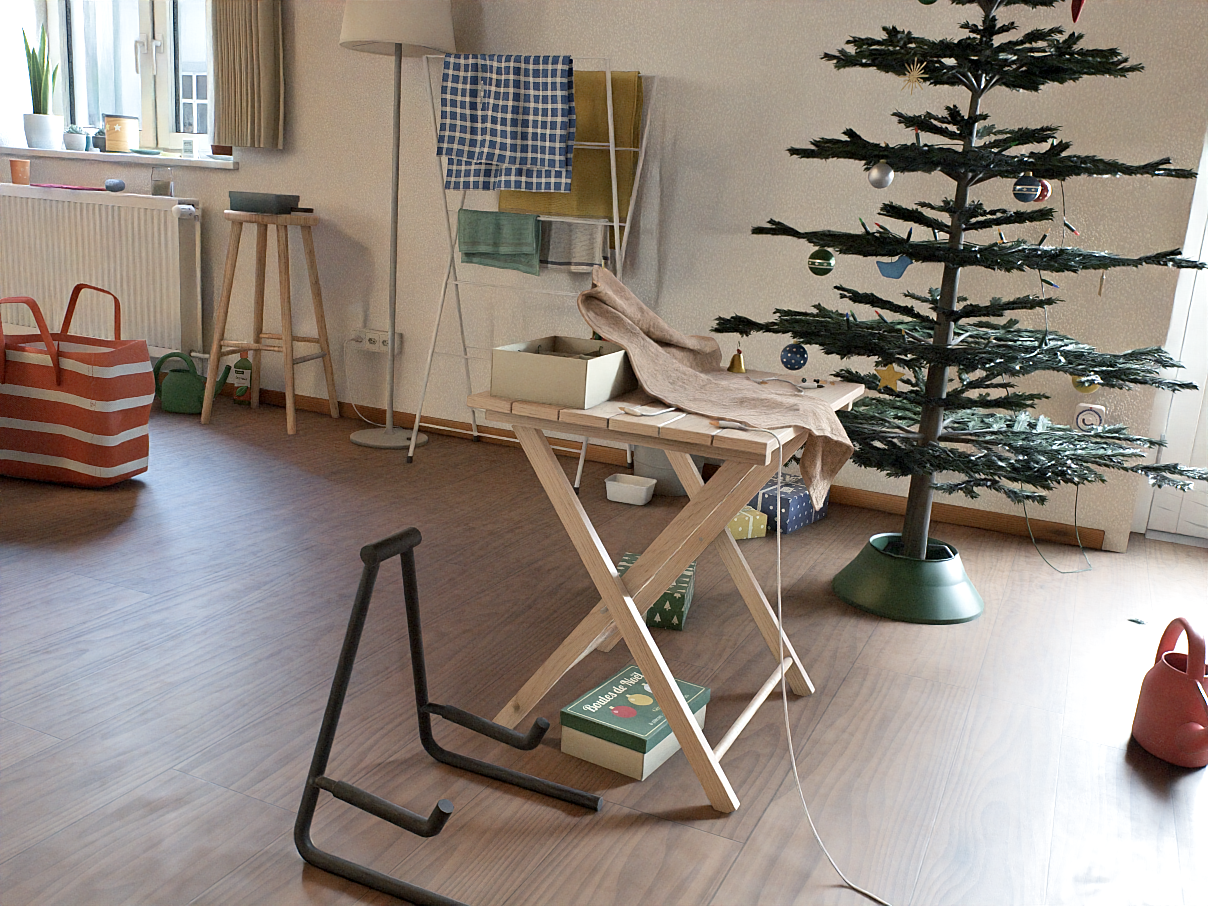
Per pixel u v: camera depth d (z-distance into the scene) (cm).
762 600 195.1
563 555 262.6
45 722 167.5
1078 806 164.2
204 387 389.3
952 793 165.4
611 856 143.5
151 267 407.4
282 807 149.3
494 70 304.0
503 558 257.4
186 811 146.8
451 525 279.9
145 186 420.3
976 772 172.3
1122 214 282.3
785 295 323.3
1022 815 160.6
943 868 146.0
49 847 137.1
